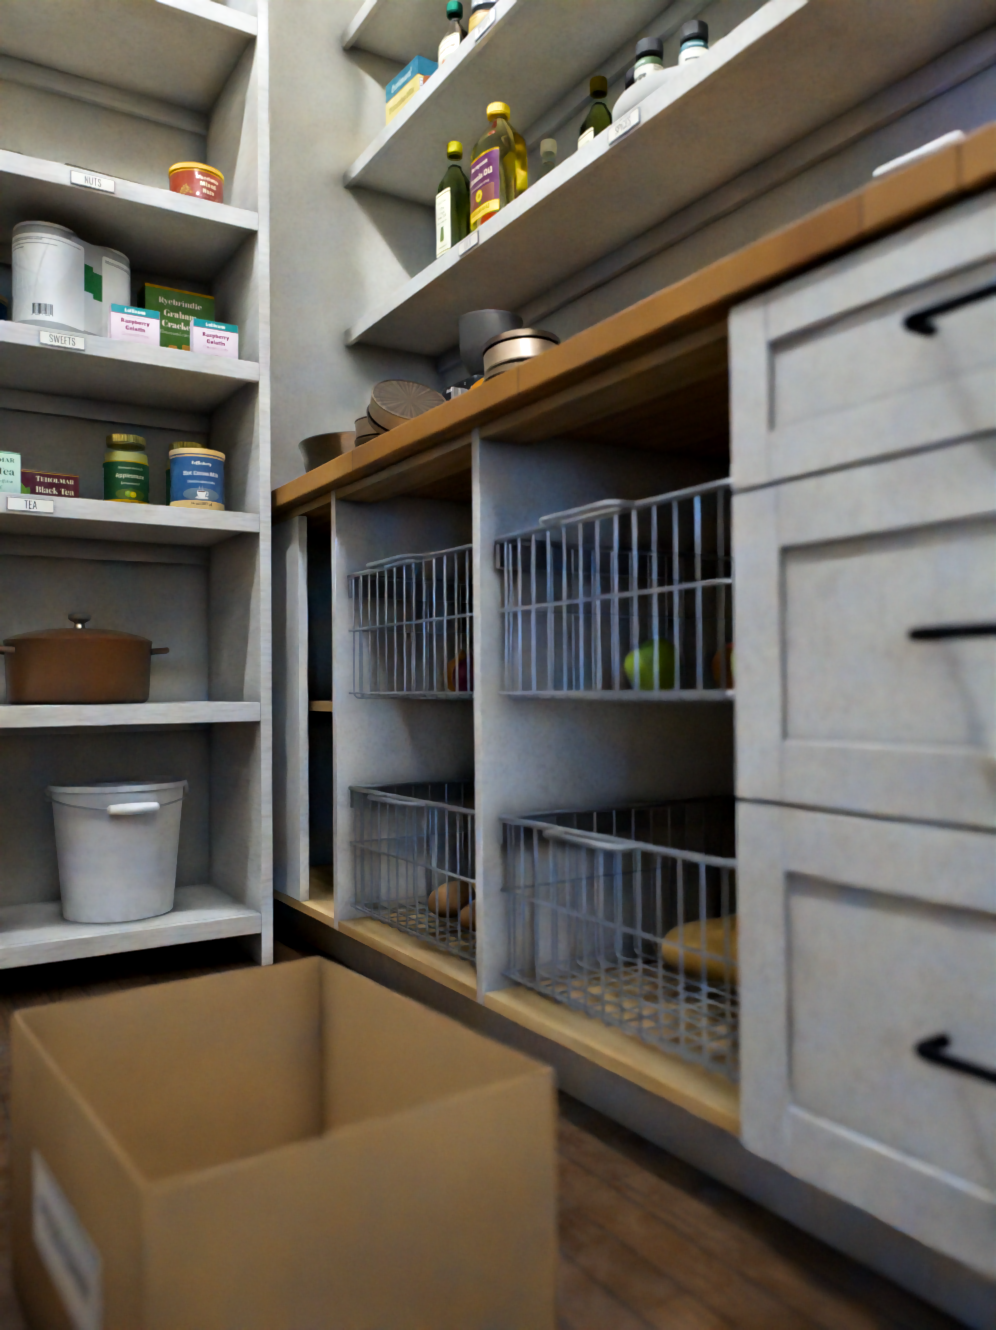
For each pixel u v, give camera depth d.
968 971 0.728
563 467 1.430
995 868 0.705
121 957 1.979
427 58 2.487
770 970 0.881
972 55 1.298
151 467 2.167
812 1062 0.849
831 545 0.834
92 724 1.755
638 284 1.899
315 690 2.334
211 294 2.204
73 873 1.842
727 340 0.978
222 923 1.867
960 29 1.285
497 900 1.356
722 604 0.985
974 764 0.718
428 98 2.051
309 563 2.333
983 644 0.719
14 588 2.020
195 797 2.201
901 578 0.777
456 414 1.346
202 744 2.211
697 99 1.433
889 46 1.318
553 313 2.137
